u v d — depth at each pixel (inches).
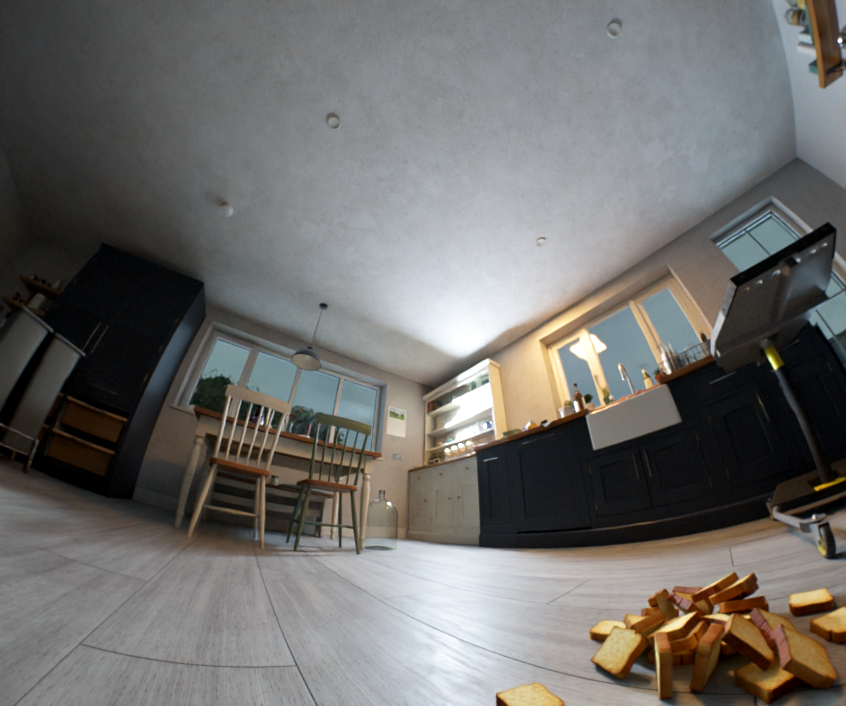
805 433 18.75
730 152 42.35
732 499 32.18
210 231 74.64
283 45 33.93
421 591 28.77
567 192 66.79
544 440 75.51
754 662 3.45
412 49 38.12
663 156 50.91
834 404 19.87
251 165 58.34
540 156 58.76
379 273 96.83
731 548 19.82
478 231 81.23
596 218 72.71
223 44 29.96
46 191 39.26
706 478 37.91
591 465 61.03
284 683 7.89
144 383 62.48
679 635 7.07
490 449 91.85
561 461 68.89
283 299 106.70
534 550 60.29
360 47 37.06
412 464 141.32
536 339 119.52
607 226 74.51
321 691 7.92
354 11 30.03
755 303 20.71
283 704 6.35
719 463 36.65
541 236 81.10
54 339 33.57
